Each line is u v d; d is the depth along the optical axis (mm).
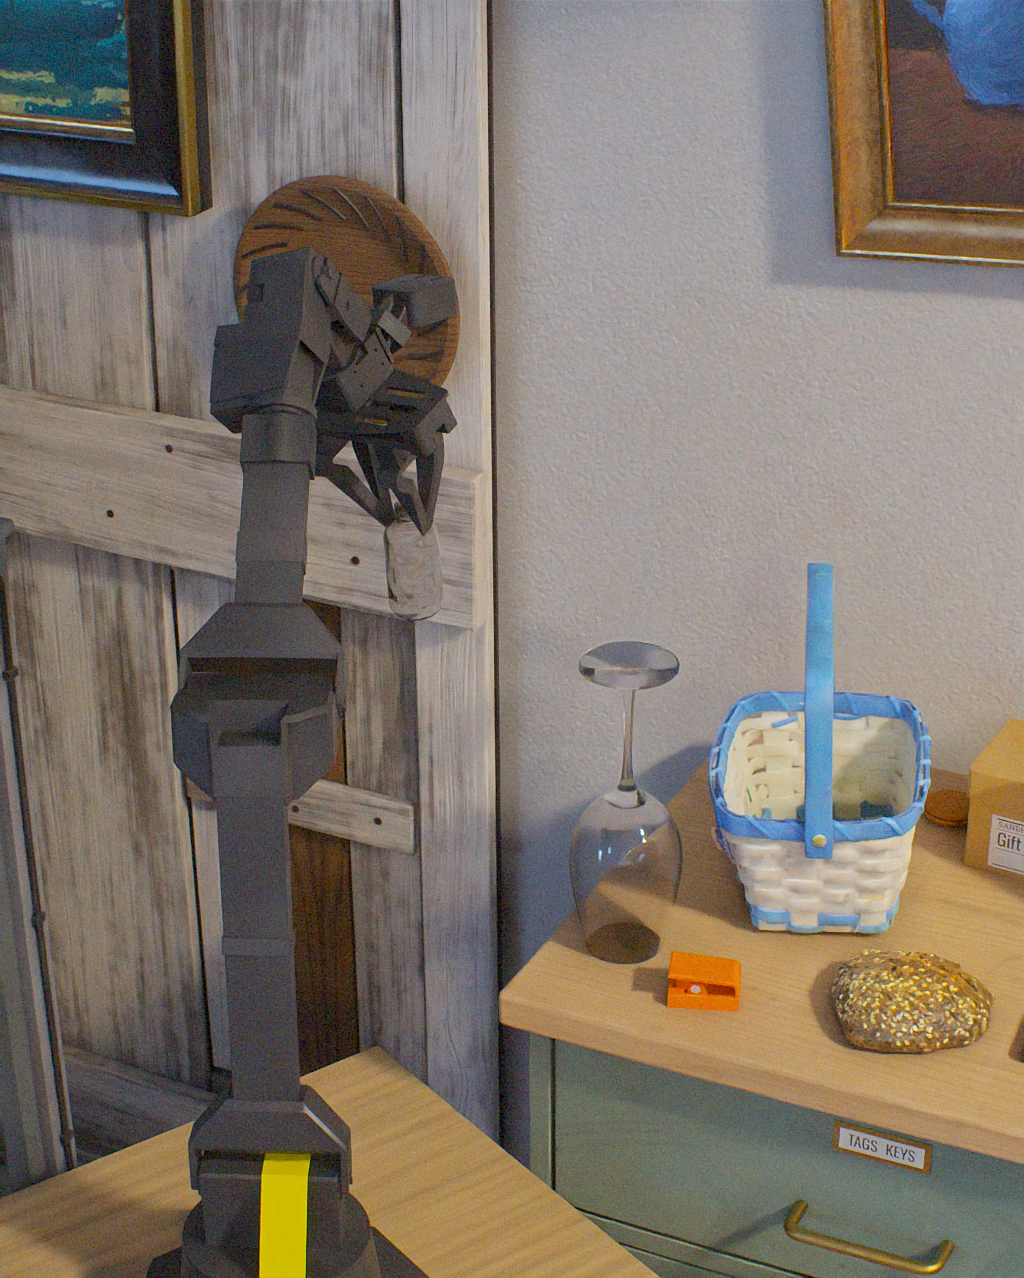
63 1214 1719
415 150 2000
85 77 2096
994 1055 1671
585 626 2167
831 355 1956
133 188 2102
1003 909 1838
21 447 2287
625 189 1981
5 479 2312
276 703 1466
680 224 1971
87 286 2207
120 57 2071
